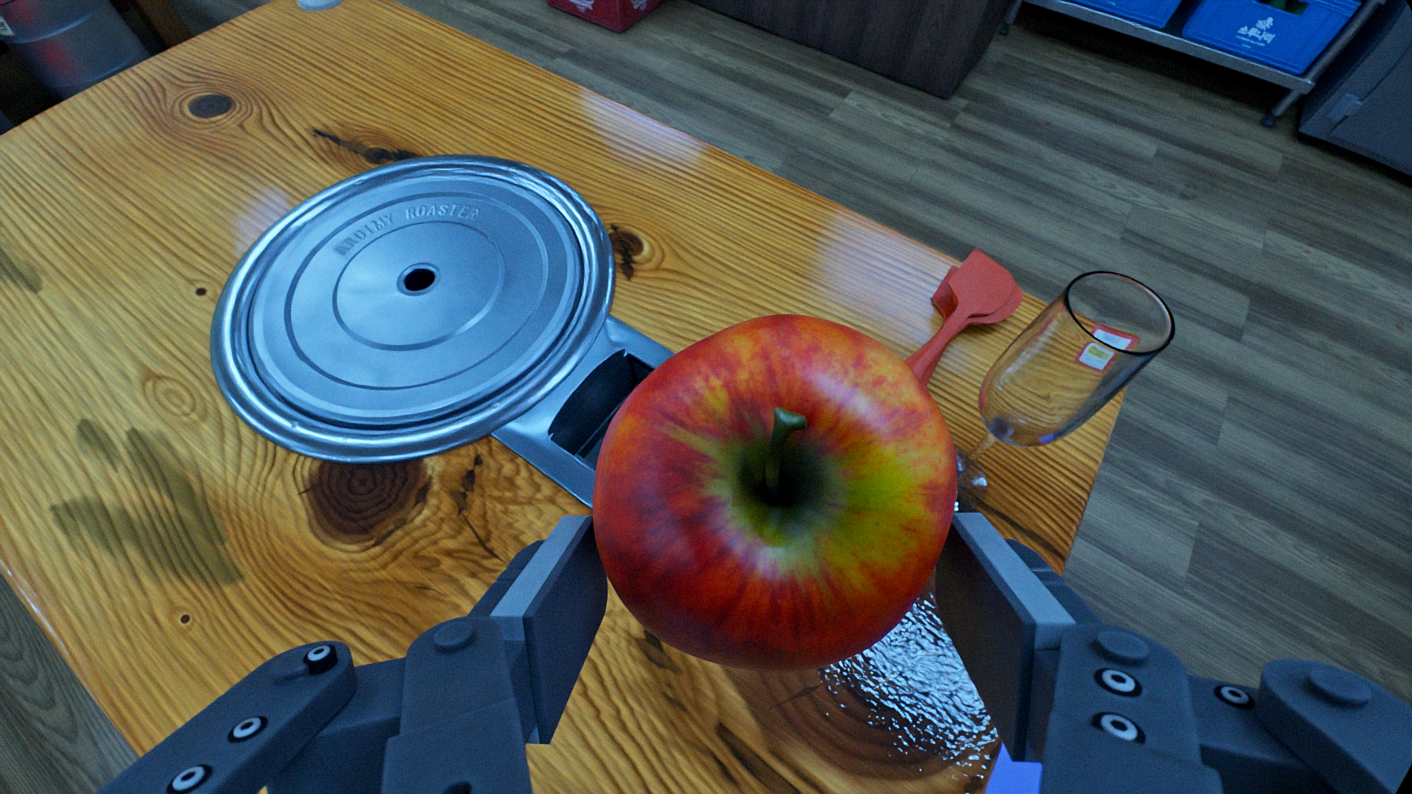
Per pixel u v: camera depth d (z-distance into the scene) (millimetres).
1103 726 57
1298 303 1514
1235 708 65
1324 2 1630
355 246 580
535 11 2195
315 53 762
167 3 1880
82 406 484
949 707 382
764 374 90
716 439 90
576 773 359
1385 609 1111
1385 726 54
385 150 662
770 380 90
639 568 90
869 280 573
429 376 503
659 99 1915
